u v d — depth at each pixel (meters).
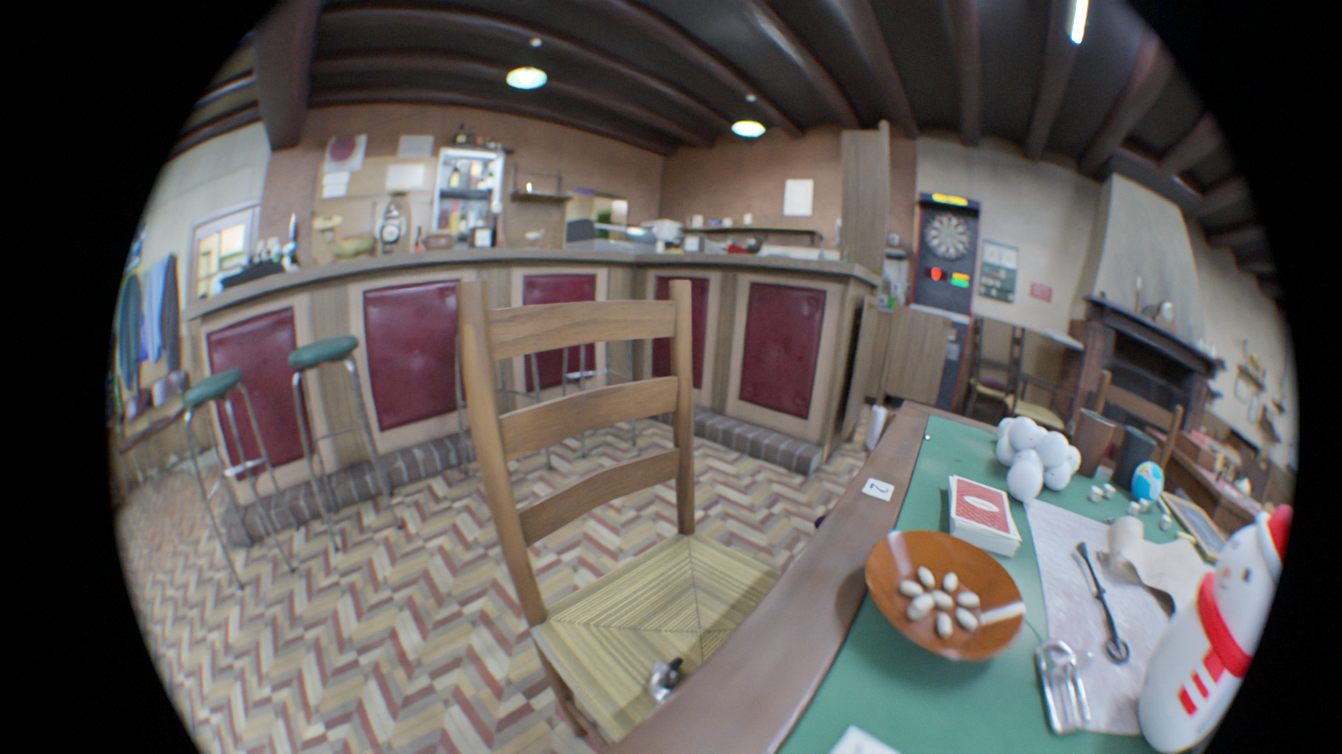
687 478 0.654
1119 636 0.108
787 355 1.992
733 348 2.190
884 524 0.264
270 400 0.852
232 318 0.578
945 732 0.104
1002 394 2.462
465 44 1.352
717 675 0.145
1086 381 1.838
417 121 1.931
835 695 0.134
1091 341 1.734
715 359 2.279
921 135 2.565
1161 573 0.126
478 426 0.360
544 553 1.205
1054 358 2.416
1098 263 1.618
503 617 0.909
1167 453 0.483
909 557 0.209
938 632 0.156
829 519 0.270
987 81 1.336
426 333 1.495
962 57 1.111
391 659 0.643
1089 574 0.176
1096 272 1.651
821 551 0.234
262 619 0.470
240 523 0.632
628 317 0.518
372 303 1.217
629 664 0.416
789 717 0.124
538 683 0.734
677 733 0.116
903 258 3.149
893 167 2.882
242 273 0.593
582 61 1.863
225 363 0.588
